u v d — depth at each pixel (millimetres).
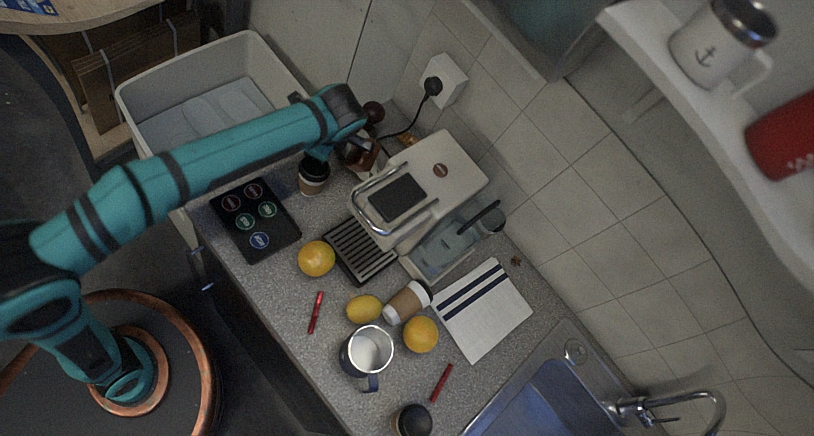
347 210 1015
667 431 1059
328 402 849
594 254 962
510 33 714
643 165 777
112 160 1605
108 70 1354
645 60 494
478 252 1089
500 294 1046
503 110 938
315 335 880
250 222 892
